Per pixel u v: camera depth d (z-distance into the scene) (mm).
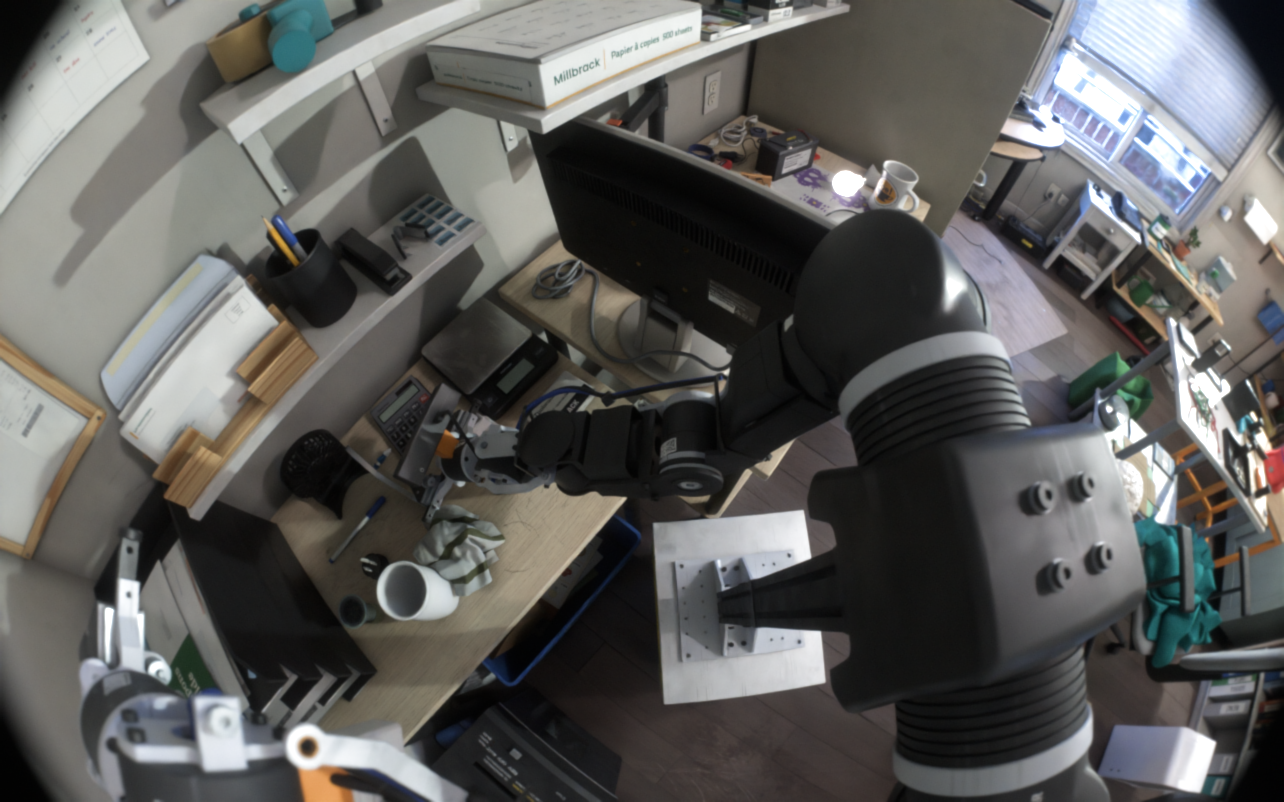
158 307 318
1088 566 108
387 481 500
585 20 387
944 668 123
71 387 245
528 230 816
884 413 195
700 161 398
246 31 191
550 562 595
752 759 1012
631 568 1287
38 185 125
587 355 765
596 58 379
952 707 127
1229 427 657
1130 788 649
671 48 446
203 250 346
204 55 215
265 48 216
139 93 179
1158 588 677
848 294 225
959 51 619
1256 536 736
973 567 117
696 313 575
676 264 513
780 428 310
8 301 136
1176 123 850
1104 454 128
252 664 307
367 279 502
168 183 265
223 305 359
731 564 824
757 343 311
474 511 629
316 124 379
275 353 418
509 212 746
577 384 703
